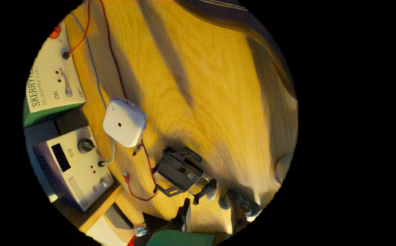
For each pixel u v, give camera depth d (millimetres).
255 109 143
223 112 159
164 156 200
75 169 207
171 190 210
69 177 193
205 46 146
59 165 183
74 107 247
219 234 78
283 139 136
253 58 130
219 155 175
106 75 213
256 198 168
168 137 199
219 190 189
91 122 260
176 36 155
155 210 260
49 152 177
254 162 158
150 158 224
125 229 317
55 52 196
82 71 234
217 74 150
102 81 220
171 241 81
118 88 211
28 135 263
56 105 186
